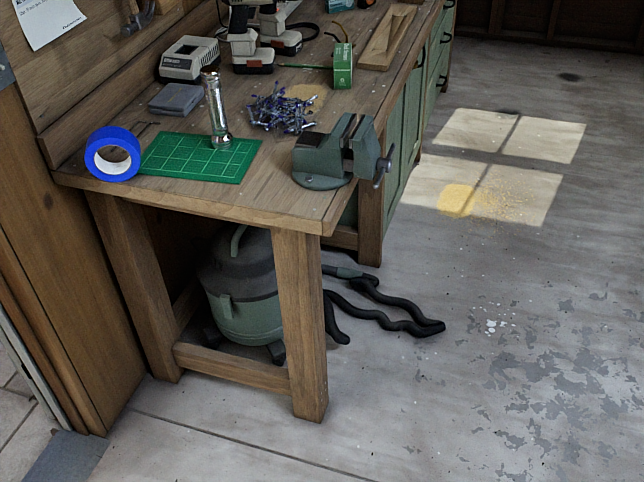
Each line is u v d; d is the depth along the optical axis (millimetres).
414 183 2835
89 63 1506
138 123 1582
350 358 2107
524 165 2908
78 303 1662
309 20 2037
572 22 3808
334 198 1318
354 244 2386
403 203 2728
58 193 1505
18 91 1318
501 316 2221
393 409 1952
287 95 1661
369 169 1298
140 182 1388
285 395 2006
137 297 1783
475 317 2222
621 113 3222
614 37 3786
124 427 1939
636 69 3577
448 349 2120
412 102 2495
